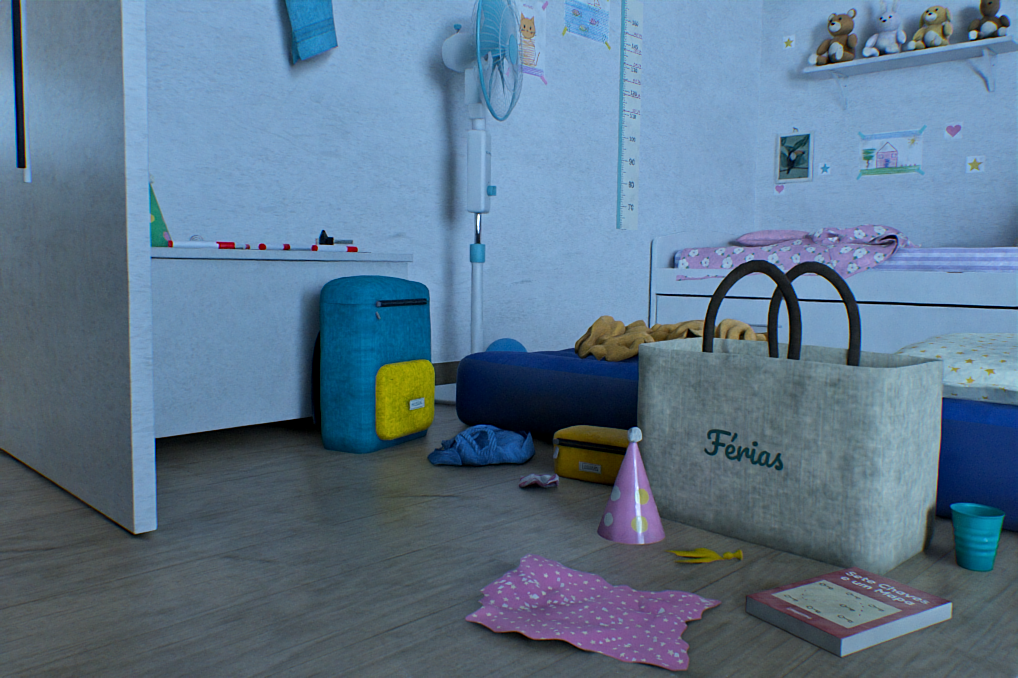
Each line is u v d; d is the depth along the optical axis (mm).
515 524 1388
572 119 3398
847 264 3200
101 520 1380
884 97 4042
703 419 1352
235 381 1918
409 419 1955
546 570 1120
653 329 2280
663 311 3803
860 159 4134
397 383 1907
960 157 3822
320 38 2356
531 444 1815
